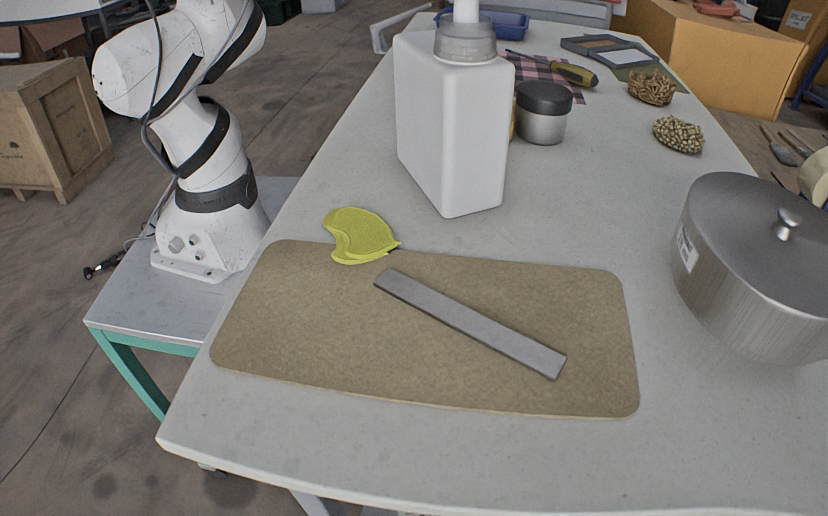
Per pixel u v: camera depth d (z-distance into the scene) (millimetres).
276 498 985
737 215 327
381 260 444
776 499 240
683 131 622
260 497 984
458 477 284
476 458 295
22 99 1592
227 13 479
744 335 282
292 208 518
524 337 363
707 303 309
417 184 549
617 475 273
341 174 570
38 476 955
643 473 271
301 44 3745
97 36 4051
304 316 392
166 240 675
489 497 272
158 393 770
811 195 546
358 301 405
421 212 507
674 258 359
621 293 402
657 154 609
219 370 352
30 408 1111
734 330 289
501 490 275
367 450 302
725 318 294
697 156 610
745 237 305
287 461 294
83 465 991
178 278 675
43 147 1758
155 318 611
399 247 464
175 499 954
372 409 327
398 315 392
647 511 248
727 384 317
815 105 3075
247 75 3199
